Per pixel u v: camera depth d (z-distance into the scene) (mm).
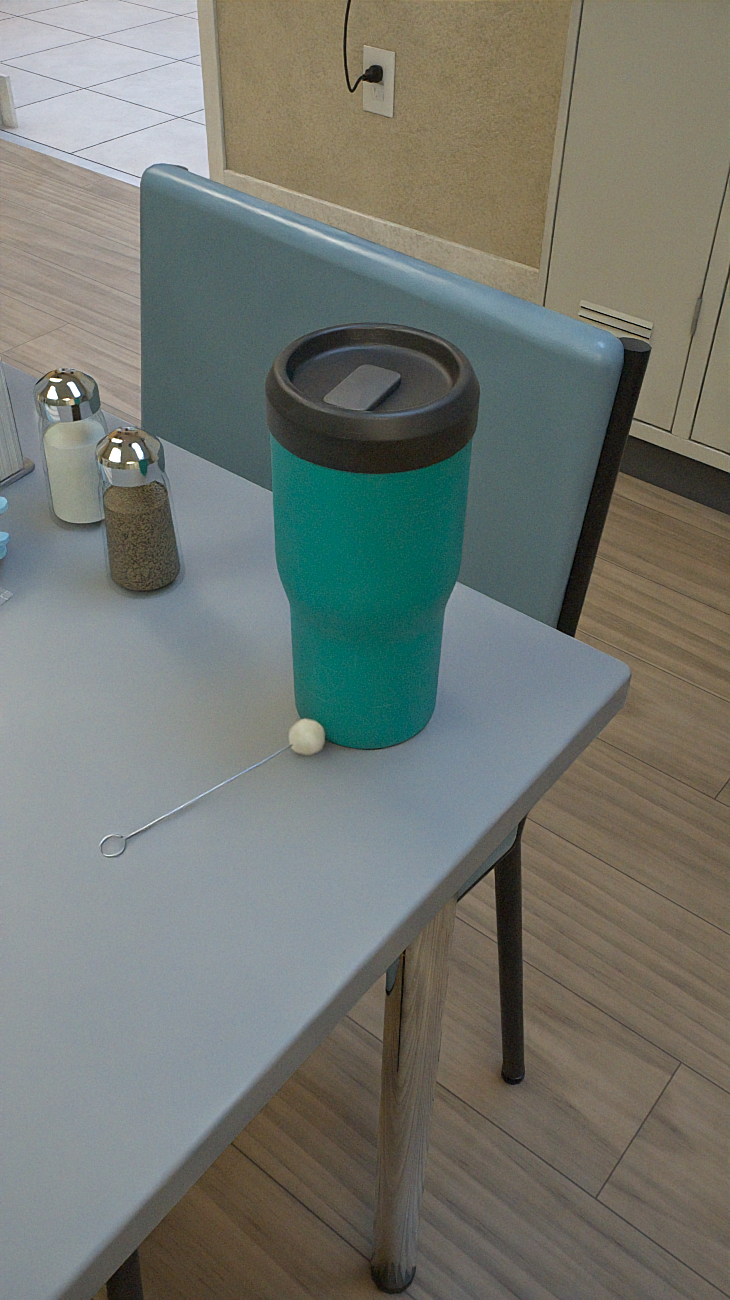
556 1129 1153
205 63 2627
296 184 2660
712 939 1324
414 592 459
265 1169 1118
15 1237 363
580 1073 1198
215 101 2668
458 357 437
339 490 423
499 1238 1074
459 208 2415
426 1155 882
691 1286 1047
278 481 446
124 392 2239
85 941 445
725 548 1893
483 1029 1234
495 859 854
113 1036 415
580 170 1787
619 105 1695
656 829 1445
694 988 1276
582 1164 1127
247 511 663
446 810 498
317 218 2654
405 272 705
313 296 758
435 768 516
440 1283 1044
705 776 1514
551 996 1265
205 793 497
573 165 1790
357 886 467
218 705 543
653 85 1649
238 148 2714
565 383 653
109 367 2313
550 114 2179
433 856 479
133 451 552
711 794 1490
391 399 429
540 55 2131
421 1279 1046
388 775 512
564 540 705
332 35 2391
